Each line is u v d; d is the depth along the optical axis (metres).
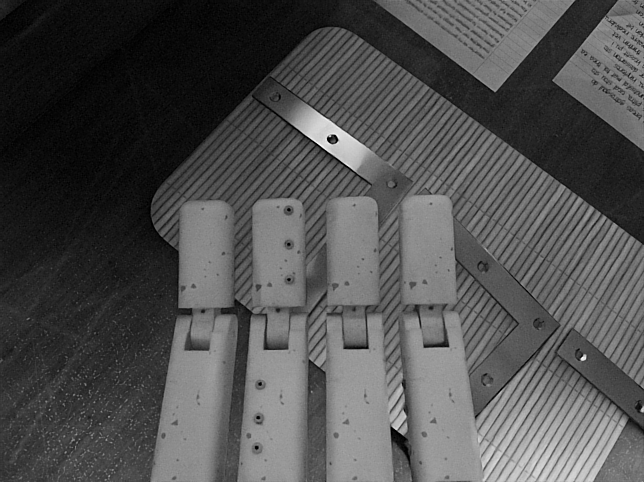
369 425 0.104
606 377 0.278
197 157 0.301
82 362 0.271
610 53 0.345
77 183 0.296
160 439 0.104
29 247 0.285
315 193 0.300
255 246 0.120
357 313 0.119
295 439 0.103
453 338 0.113
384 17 0.340
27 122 0.298
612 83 0.339
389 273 0.290
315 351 0.276
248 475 0.099
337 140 0.307
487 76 0.334
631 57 0.345
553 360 0.284
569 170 0.320
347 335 0.117
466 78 0.332
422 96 0.322
